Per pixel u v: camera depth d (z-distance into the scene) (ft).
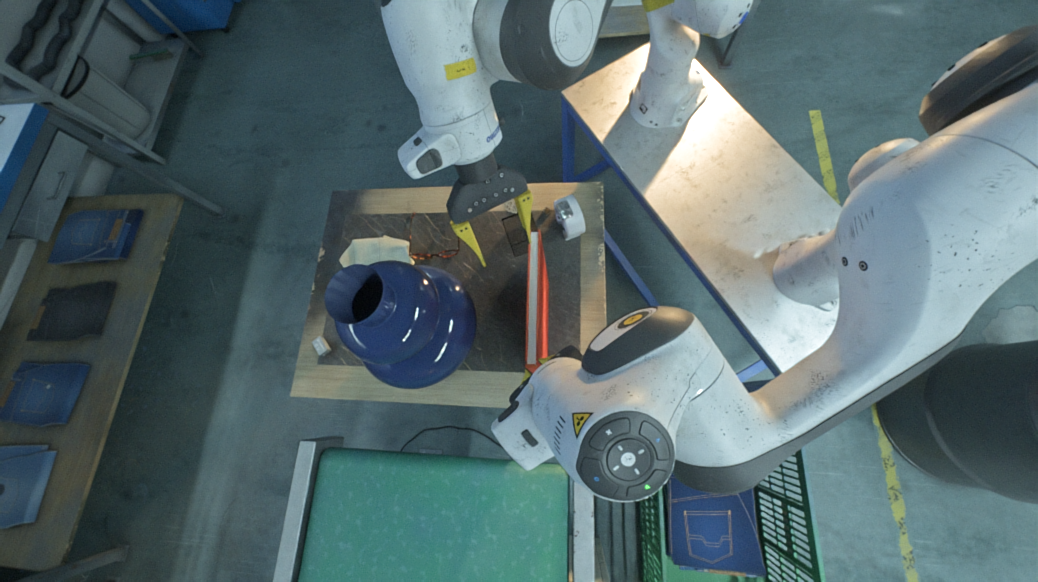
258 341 6.118
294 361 5.933
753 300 3.002
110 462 5.873
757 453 1.036
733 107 3.512
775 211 3.181
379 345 2.134
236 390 5.928
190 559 5.299
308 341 3.306
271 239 6.649
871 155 2.004
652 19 2.763
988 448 3.499
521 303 3.138
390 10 1.184
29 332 5.847
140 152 7.112
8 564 4.960
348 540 2.806
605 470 0.884
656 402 0.921
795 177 3.241
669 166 3.431
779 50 6.333
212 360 6.134
